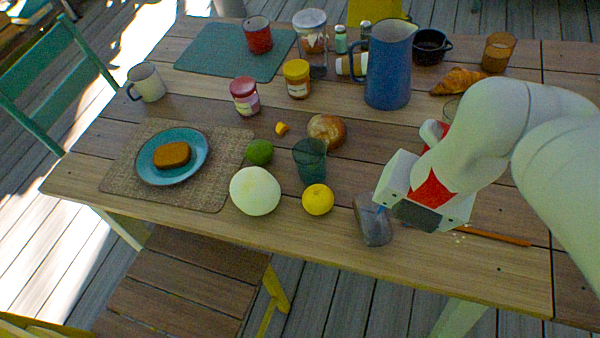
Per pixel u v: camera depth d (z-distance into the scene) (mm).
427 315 1393
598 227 190
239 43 1256
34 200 1951
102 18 2954
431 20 2425
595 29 2184
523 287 702
